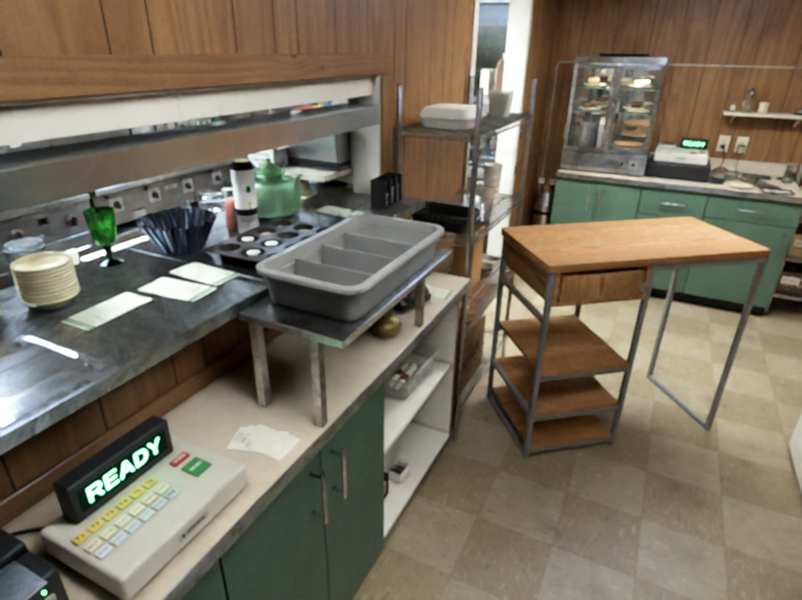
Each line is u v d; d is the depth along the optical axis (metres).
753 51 3.757
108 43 1.021
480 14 4.909
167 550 0.931
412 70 2.179
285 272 1.339
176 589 0.913
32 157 0.949
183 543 0.965
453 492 2.310
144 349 1.047
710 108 3.998
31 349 1.041
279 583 1.283
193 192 4.034
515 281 4.413
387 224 1.620
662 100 4.116
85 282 1.334
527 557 2.020
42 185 0.906
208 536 1.002
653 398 2.955
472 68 2.752
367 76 1.876
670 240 2.376
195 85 1.207
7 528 1.013
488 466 2.456
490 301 2.676
